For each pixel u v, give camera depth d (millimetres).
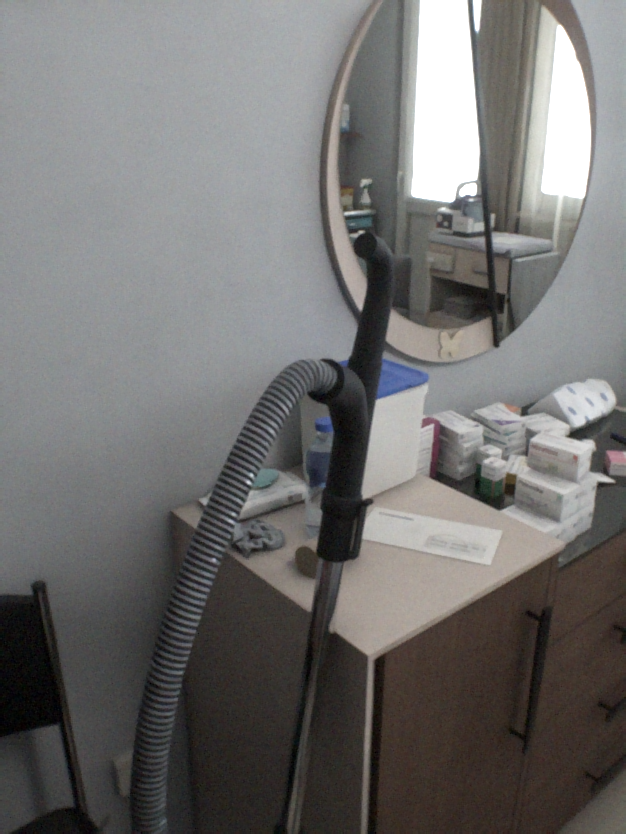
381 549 1264
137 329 1246
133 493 1331
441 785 1275
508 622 1254
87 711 1403
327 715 1144
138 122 1146
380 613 1110
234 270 1330
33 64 1029
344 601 1135
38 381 1165
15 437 1168
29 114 1045
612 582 1467
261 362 1425
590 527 1437
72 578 1303
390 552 1256
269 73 1261
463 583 1178
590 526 1436
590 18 1735
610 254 2068
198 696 1483
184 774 1612
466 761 1306
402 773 1184
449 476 1626
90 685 1391
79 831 1109
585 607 1423
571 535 1389
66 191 1109
